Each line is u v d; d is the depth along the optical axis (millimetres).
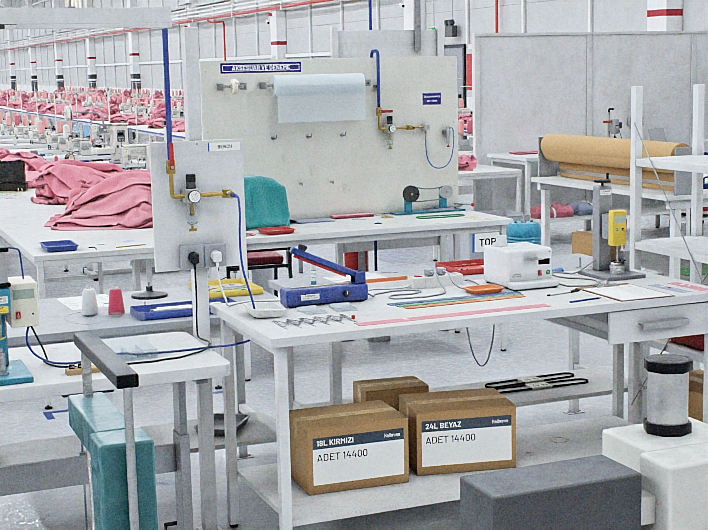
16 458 4884
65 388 4001
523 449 5022
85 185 8445
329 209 7873
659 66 13170
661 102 13236
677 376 1879
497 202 12661
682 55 13258
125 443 1394
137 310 5006
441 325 4362
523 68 12575
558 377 5910
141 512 1409
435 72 8022
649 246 5354
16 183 10068
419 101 8007
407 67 7946
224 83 7517
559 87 12756
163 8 4562
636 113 5366
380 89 7896
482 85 12429
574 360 6298
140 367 4177
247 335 4489
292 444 4686
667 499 1763
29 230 7579
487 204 12621
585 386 5774
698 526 1783
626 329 4666
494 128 12540
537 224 5913
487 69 12427
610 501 1745
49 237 7233
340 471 4560
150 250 6728
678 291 4810
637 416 5572
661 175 8514
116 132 13493
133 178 7791
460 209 8075
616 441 1904
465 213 7942
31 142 19125
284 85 7501
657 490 1783
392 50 8077
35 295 4062
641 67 13089
